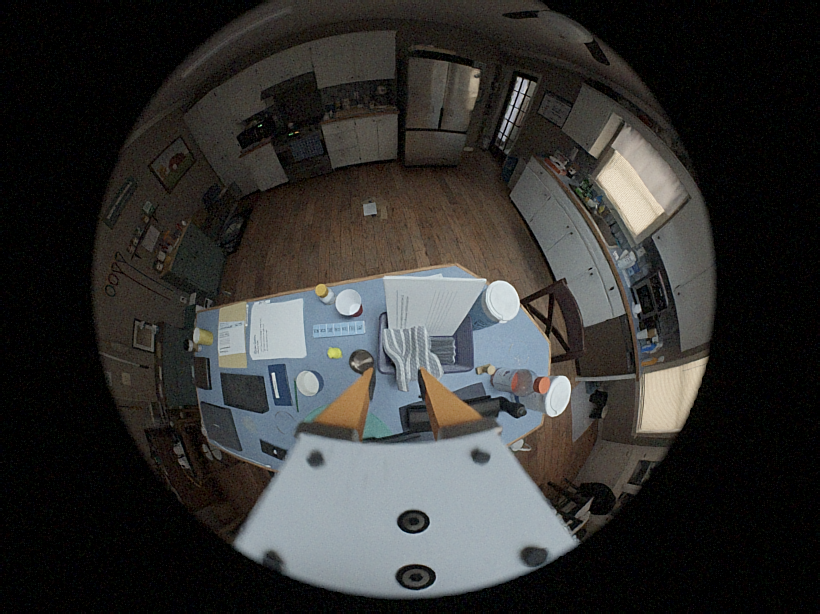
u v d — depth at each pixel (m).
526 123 1.611
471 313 0.513
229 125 0.912
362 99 1.596
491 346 0.562
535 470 0.818
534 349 0.553
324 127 1.567
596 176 0.954
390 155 2.249
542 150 1.615
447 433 0.060
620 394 0.714
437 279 0.346
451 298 0.394
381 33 0.566
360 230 1.866
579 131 0.752
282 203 2.077
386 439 0.409
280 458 0.339
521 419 0.444
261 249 1.759
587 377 1.054
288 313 0.573
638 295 0.622
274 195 2.169
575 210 1.126
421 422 0.400
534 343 0.563
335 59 0.816
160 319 0.586
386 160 2.405
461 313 0.451
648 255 0.530
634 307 0.600
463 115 1.533
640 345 0.490
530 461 0.893
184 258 0.876
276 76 0.716
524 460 0.913
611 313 0.848
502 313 0.399
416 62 0.850
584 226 1.067
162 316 0.624
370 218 1.934
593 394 1.059
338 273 1.659
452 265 0.682
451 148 2.047
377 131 1.831
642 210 0.492
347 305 0.577
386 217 1.946
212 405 0.353
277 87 0.848
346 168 2.375
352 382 0.506
